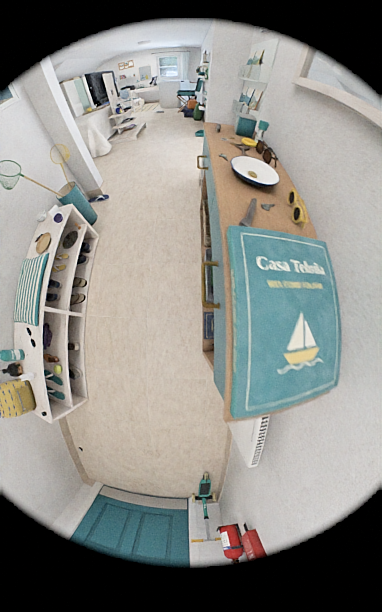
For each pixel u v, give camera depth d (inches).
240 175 10.71
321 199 9.48
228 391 8.03
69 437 28.35
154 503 19.13
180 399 35.85
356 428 3.47
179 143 61.28
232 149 13.37
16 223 19.99
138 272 43.51
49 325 30.45
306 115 5.52
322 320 8.03
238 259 8.83
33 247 26.00
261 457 14.16
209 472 28.52
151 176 53.29
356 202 5.62
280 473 8.30
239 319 8.06
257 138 13.13
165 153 58.22
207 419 34.36
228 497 16.50
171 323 40.50
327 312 8.15
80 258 42.25
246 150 13.37
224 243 10.15
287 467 7.99
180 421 34.16
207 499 22.21
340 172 5.98
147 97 93.60
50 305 31.65
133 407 34.81
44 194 26.89
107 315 40.63
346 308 8.13
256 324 8.00
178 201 49.63
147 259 44.42
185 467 29.30
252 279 8.57
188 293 42.32
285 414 13.35
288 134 9.99
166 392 36.26
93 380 36.12
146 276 43.26
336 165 6.03
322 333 7.83
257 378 7.32
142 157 57.61
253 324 8.00
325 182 8.19
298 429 9.99
